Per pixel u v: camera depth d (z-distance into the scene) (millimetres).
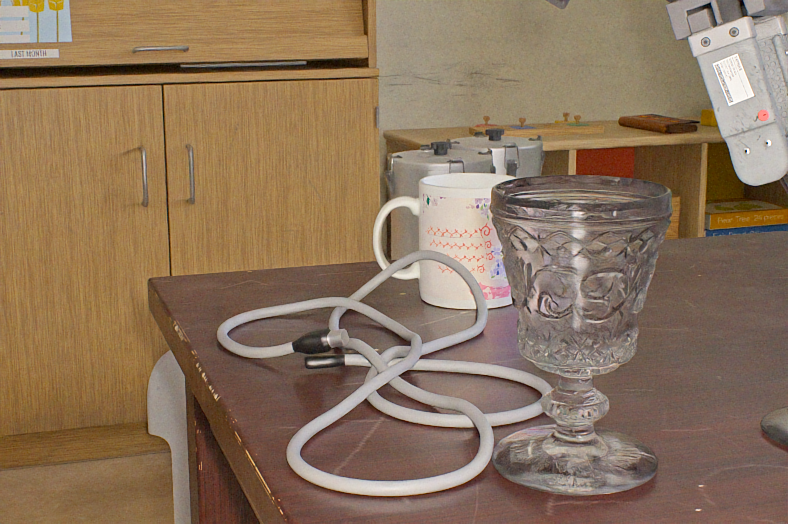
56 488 2600
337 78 2983
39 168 2560
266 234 2725
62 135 2560
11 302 2597
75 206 2596
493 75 3267
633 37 3360
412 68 3200
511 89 3289
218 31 2650
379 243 1033
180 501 2235
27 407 2650
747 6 669
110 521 2442
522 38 3269
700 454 708
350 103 2721
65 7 2556
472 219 996
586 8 3304
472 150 2098
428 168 1926
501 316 994
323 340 850
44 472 2684
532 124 3143
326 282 1106
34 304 2611
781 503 643
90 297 2642
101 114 2574
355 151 2746
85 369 2669
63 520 2447
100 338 2665
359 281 1109
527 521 624
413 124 3230
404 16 3167
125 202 2624
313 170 2727
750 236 1286
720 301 1035
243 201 2696
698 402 794
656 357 886
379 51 3166
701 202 3112
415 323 976
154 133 2613
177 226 2665
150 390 2226
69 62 2546
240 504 1115
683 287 1081
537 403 770
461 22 3213
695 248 1232
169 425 2214
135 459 2752
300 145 2707
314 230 2754
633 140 3014
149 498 2547
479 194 992
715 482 670
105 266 2638
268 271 1148
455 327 964
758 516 628
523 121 3073
